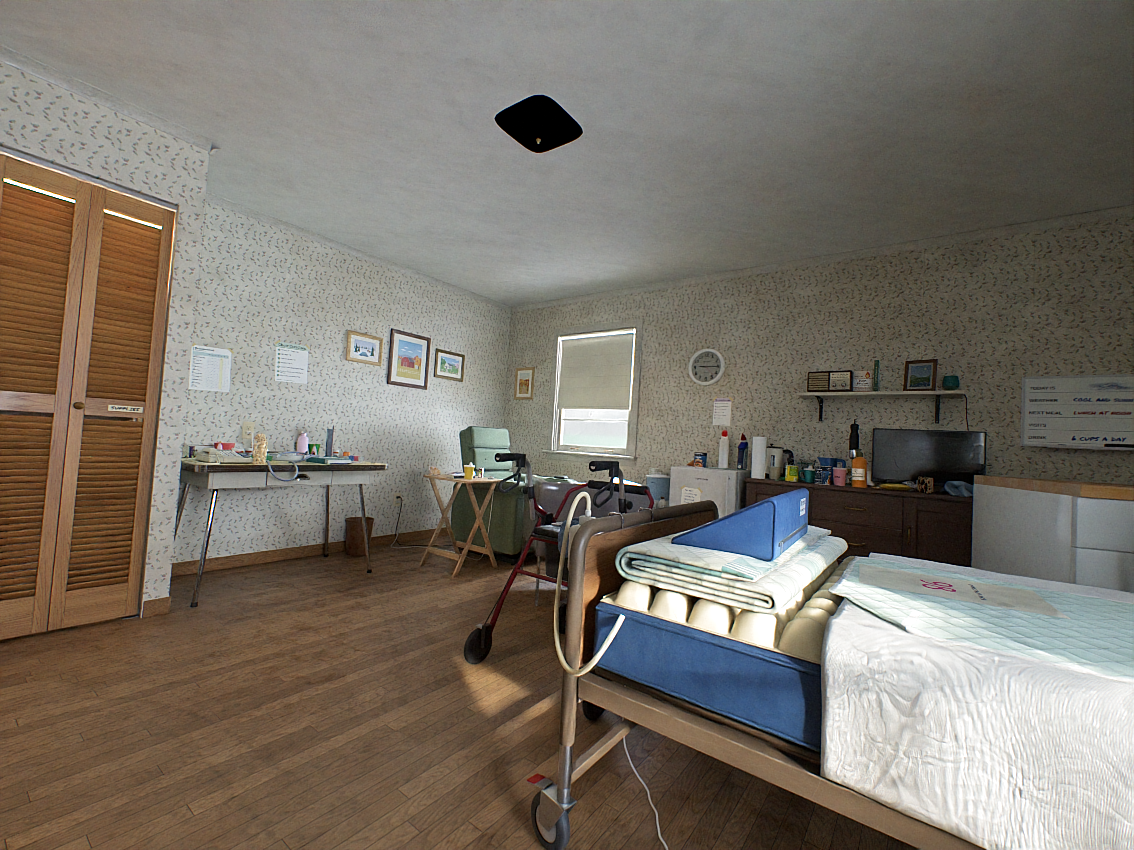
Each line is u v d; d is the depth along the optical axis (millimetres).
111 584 2255
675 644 991
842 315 3359
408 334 4237
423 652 2127
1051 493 1611
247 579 2982
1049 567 1603
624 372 4380
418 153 2468
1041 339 2751
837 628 840
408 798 1272
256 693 1725
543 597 2973
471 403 4857
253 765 1361
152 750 1397
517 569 2175
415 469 4345
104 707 1589
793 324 3546
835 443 3332
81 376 2152
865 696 778
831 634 833
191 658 1951
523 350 5130
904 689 747
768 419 3605
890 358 3176
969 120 2000
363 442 3939
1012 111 1935
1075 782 637
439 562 3646
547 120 2039
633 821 1239
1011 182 2415
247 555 3275
